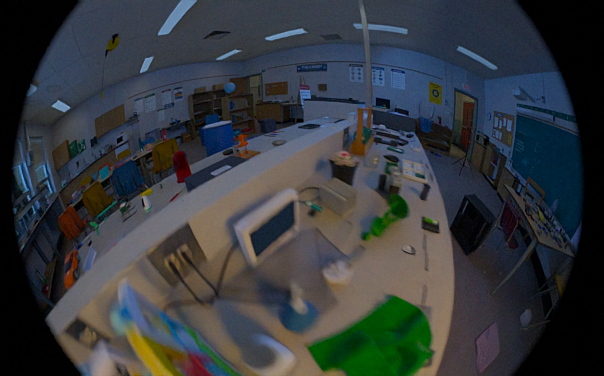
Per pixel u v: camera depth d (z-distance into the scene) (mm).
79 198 580
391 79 3757
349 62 4154
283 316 180
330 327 209
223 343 168
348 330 198
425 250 322
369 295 256
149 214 456
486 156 2162
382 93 4142
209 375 59
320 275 295
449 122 3241
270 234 325
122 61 1082
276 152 565
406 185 601
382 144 1085
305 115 2298
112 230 334
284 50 4929
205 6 1055
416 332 146
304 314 167
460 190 1894
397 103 4030
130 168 1119
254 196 430
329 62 4468
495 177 1850
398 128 1720
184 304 219
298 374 128
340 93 4849
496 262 588
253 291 273
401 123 1671
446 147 3610
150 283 189
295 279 293
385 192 563
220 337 178
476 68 1372
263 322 220
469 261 824
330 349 169
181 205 313
